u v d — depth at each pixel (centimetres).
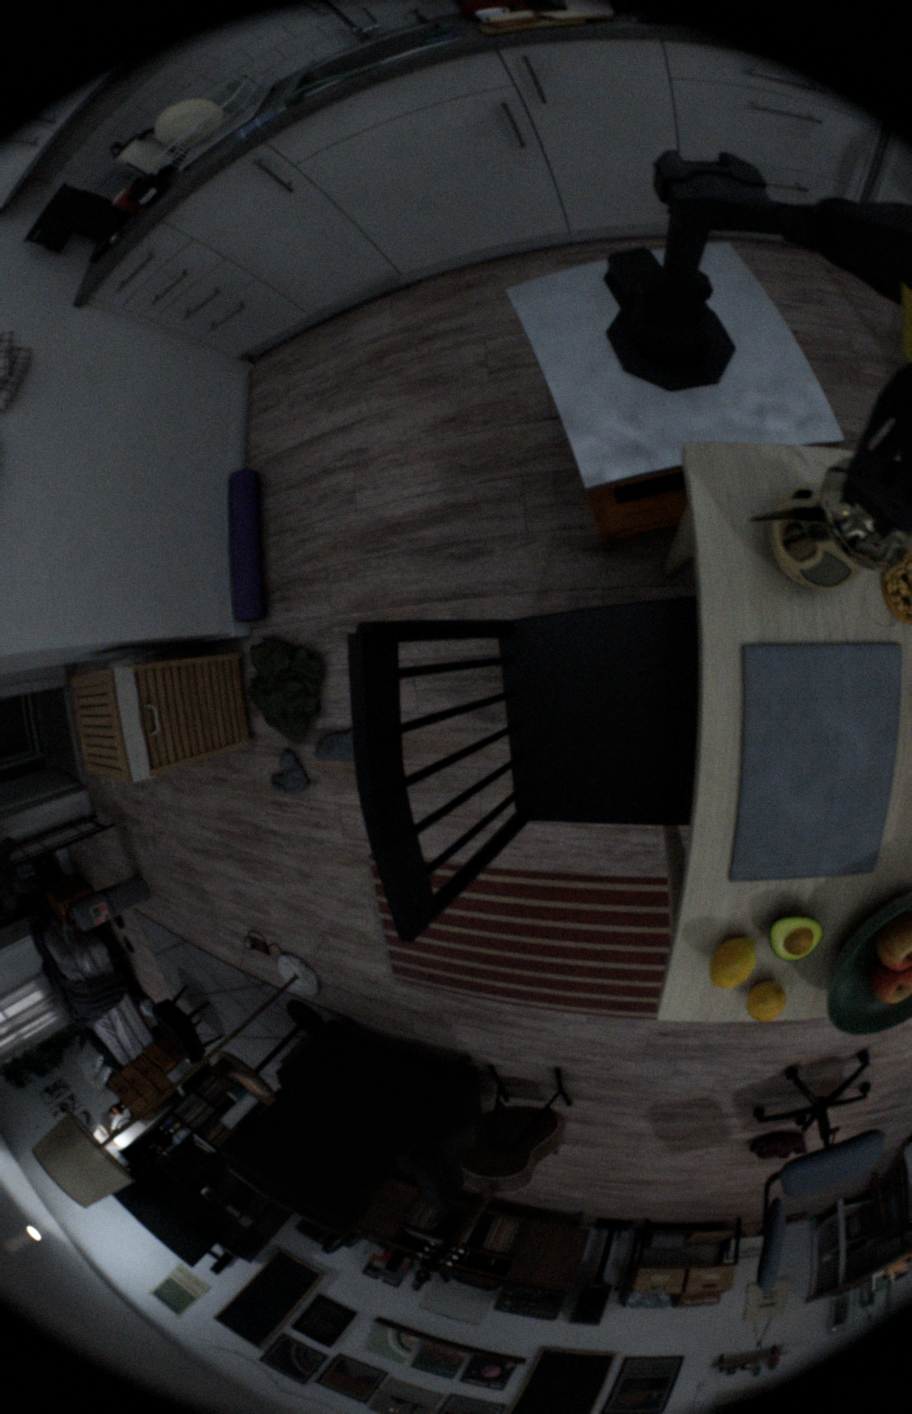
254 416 144.5
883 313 49.6
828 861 39.8
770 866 43.0
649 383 51.6
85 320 67.3
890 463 11.7
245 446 148.6
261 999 226.6
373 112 28.7
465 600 128.2
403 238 80.5
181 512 127.4
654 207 58.1
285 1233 172.2
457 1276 131.7
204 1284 96.6
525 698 80.9
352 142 38.4
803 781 40.0
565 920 136.0
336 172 48.7
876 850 36.8
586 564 112.8
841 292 54.5
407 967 168.2
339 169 47.8
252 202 52.5
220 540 146.2
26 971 304.5
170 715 135.7
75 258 49.2
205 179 36.7
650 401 52.4
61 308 56.9
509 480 115.4
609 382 53.9
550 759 81.4
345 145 39.1
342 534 139.5
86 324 68.5
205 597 142.6
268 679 153.3
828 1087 102.9
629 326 49.0
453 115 31.7
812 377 40.0
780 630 38.9
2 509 67.1
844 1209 82.5
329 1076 151.3
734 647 41.4
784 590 37.8
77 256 49.3
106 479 97.0
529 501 114.7
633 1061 137.4
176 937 256.7
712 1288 76.8
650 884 122.6
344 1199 85.1
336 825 165.8
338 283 98.8
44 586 84.8
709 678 43.2
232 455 143.2
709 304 42.9
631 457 56.0
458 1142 135.3
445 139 40.4
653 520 90.7
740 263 37.0
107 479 97.4
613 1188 160.2
